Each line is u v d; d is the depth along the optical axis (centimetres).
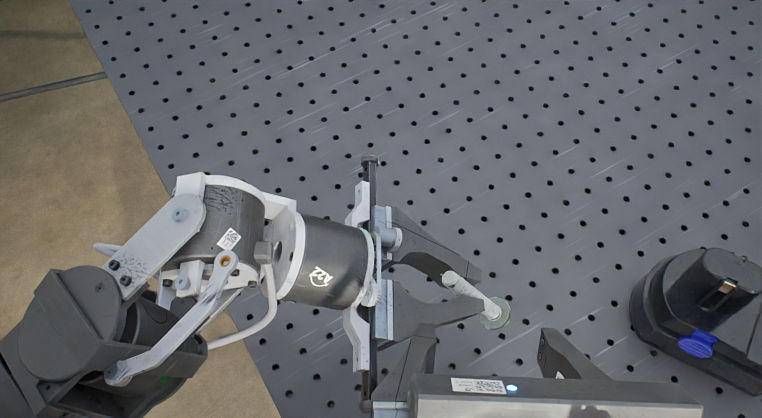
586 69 75.0
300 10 78.5
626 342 60.9
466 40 76.8
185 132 70.6
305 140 70.4
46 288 39.3
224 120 71.4
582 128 71.4
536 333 61.1
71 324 37.6
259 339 60.6
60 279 39.8
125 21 77.4
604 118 72.0
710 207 67.2
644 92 73.6
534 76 74.5
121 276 39.0
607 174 68.8
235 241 40.0
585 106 72.7
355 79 74.1
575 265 64.2
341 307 45.4
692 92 73.6
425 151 69.9
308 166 68.9
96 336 36.7
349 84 73.8
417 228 49.9
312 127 71.1
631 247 65.1
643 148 70.3
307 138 70.5
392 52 75.9
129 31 76.8
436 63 75.2
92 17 77.6
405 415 38.5
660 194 67.8
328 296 44.0
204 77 73.9
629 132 71.2
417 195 67.5
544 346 45.8
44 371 37.4
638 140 70.8
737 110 72.6
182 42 76.1
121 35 76.4
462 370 59.5
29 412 37.9
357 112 72.1
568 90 73.6
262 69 74.5
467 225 66.0
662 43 76.8
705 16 78.6
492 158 69.6
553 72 74.8
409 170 68.8
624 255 64.8
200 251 39.2
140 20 77.5
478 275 51.3
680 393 31.6
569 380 32.4
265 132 70.8
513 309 62.1
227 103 72.4
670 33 77.4
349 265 43.8
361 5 79.0
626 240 65.5
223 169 68.6
